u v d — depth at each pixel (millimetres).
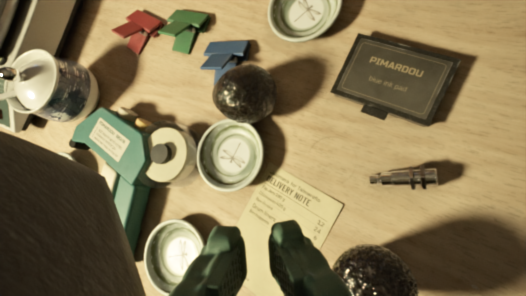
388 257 233
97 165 477
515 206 279
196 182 406
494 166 289
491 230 282
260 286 351
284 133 371
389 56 325
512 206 280
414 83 311
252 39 410
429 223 300
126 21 506
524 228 275
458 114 306
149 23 466
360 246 248
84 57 530
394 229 311
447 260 290
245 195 377
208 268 133
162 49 467
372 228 318
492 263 278
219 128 386
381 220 316
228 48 404
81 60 532
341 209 332
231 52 397
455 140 304
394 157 321
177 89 443
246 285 357
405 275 226
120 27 461
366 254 235
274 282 346
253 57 405
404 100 312
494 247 279
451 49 318
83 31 542
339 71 358
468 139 300
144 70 473
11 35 491
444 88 301
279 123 376
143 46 479
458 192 296
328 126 352
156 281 380
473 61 309
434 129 312
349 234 325
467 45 314
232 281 136
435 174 282
